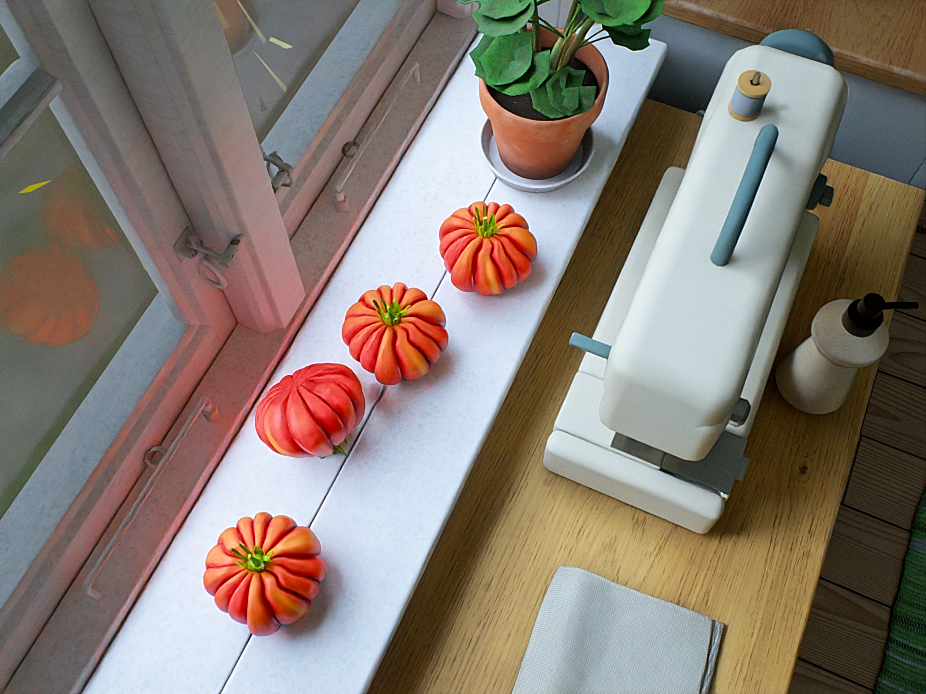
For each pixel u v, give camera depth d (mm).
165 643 762
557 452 853
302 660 755
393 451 837
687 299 691
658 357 671
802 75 790
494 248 863
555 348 975
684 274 701
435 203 960
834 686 1520
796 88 783
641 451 848
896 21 1019
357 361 851
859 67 1005
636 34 835
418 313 831
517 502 899
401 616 779
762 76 748
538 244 937
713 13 1028
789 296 923
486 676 827
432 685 824
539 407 944
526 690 807
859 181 1071
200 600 777
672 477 839
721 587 862
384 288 848
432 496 817
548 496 902
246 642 763
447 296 909
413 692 821
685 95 1172
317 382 793
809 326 986
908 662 1532
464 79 1036
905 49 1000
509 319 898
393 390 864
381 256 931
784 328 915
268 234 767
